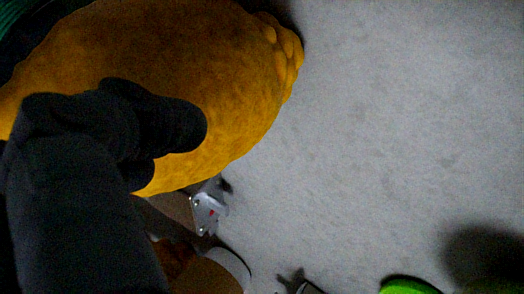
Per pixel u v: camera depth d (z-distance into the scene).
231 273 0.346
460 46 0.144
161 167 0.136
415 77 0.161
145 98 0.072
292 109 0.212
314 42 0.180
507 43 0.135
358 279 0.269
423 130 0.173
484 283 0.176
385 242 0.231
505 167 0.161
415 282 0.232
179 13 0.137
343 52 0.174
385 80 0.170
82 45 0.125
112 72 0.123
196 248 0.406
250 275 0.367
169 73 0.128
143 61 0.125
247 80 0.142
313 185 0.239
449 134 0.167
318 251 0.277
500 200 0.171
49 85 0.124
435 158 0.178
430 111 0.166
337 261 0.271
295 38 0.175
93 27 0.129
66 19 0.136
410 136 0.179
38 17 0.173
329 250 0.269
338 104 0.192
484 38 0.138
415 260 0.225
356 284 0.273
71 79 0.123
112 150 0.060
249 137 0.153
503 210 0.173
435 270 0.220
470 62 0.146
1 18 0.187
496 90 0.146
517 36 0.132
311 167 0.230
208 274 0.339
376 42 0.162
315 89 0.195
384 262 0.242
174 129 0.076
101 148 0.052
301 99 0.204
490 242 0.187
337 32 0.170
